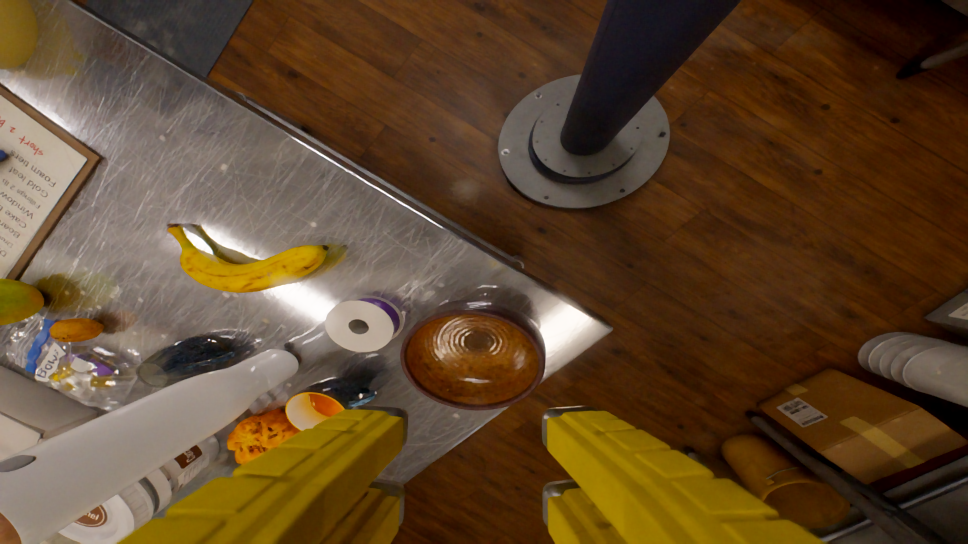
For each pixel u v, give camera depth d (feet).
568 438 0.270
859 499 2.607
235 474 0.205
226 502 0.173
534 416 4.382
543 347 0.791
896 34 2.887
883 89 2.995
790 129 3.173
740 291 3.610
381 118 3.703
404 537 5.292
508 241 3.844
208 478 1.362
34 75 1.017
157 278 1.143
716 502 0.177
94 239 1.140
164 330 1.197
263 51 3.707
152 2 3.733
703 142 3.306
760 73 3.097
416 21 3.407
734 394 3.911
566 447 0.273
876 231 3.282
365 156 3.837
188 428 0.722
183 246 1.020
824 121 3.118
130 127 1.014
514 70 3.390
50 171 1.081
